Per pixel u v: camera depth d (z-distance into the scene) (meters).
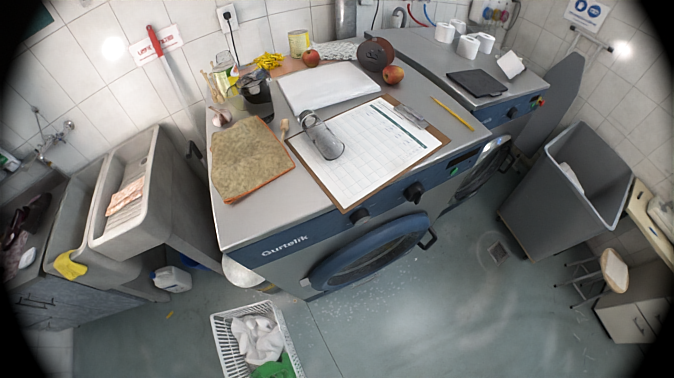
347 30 0.890
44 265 0.433
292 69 0.706
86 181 0.776
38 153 0.477
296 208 0.407
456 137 0.502
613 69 0.728
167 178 0.817
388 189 0.465
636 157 0.755
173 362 0.950
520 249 1.337
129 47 0.557
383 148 0.477
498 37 1.392
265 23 0.799
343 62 0.694
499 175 1.728
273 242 0.421
